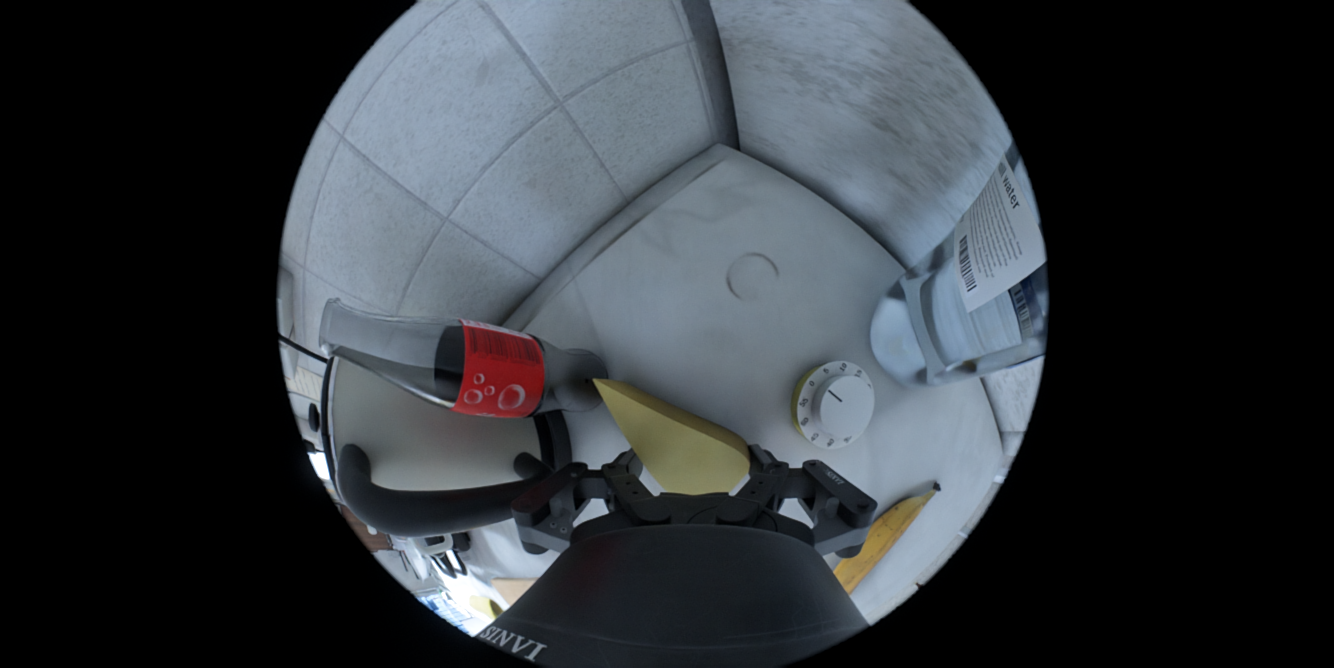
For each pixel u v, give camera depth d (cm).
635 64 14.1
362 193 6.1
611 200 25.4
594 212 25.2
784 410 14.5
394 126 5.5
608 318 22.3
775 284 18.1
